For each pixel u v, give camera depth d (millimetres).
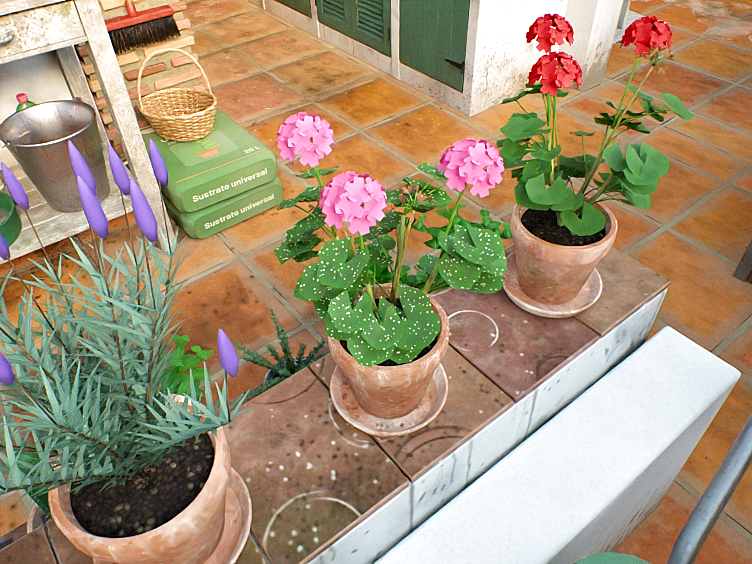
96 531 592
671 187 2303
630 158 747
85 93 2154
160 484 624
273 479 791
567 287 957
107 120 2328
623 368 1058
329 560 756
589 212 849
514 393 881
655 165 745
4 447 513
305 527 743
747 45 3233
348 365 744
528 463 929
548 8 2674
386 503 779
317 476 793
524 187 827
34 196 1988
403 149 2557
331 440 832
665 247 2049
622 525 1146
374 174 2424
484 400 873
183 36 2354
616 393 1019
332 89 2989
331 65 3192
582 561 764
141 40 2188
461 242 620
